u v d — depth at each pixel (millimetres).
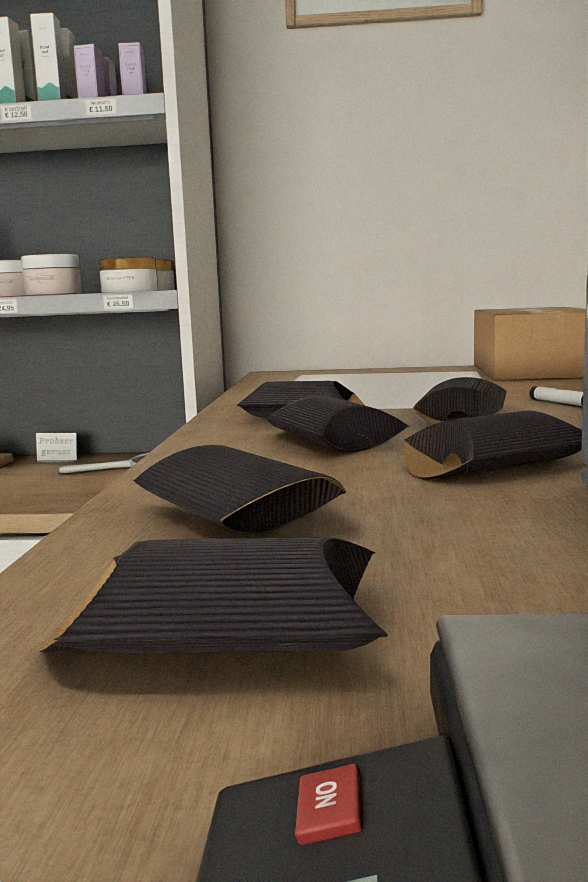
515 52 1287
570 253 1347
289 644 287
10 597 388
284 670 303
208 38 1324
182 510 531
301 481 477
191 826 216
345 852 171
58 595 388
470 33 1287
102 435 1450
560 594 365
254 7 1307
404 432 777
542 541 440
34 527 1074
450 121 1319
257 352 1431
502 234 1350
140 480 523
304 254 1386
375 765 199
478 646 228
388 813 179
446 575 394
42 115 1103
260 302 1411
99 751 254
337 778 193
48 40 1118
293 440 759
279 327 1418
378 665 304
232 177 1369
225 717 271
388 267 1378
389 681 291
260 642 287
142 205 1356
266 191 1369
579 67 1284
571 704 195
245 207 1378
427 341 1400
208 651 300
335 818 178
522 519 481
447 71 1303
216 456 504
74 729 267
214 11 1314
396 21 1292
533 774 168
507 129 1314
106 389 1431
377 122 1329
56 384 1437
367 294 1392
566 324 1122
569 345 1128
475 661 219
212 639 284
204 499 454
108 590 300
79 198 1362
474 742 182
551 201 1332
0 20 1120
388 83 1315
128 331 1405
